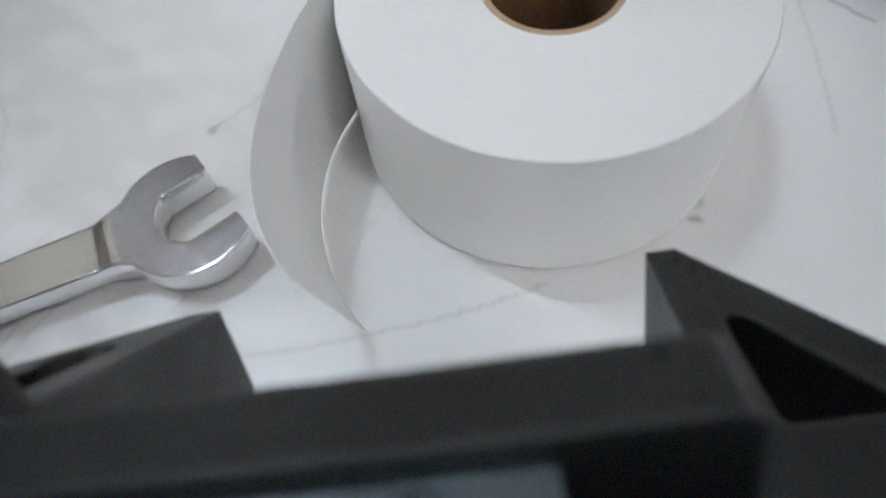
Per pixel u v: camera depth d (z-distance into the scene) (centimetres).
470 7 15.8
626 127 14.0
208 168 20.3
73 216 19.8
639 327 17.2
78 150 20.9
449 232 17.7
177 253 17.6
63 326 18.2
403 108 14.6
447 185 15.7
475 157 14.2
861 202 18.4
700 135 14.1
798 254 17.8
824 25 21.3
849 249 17.8
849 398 7.2
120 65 22.4
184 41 22.7
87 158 20.7
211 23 23.0
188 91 21.7
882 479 6.0
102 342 8.7
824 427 6.5
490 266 18.2
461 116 14.4
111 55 22.7
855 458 6.2
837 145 19.2
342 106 19.8
